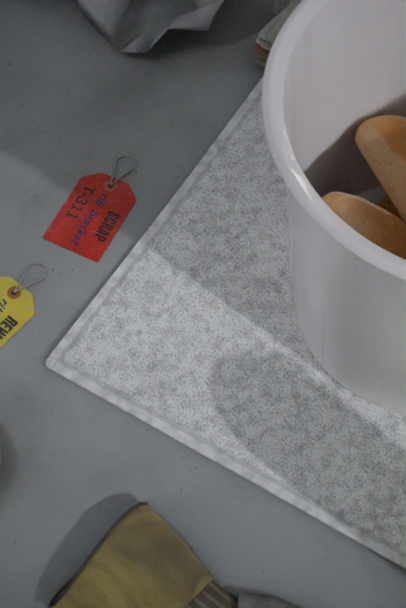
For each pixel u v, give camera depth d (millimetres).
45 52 1213
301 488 1016
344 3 919
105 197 1141
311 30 904
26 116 1181
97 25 1210
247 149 1157
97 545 981
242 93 1190
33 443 1040
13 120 1179
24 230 1127
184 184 1142
